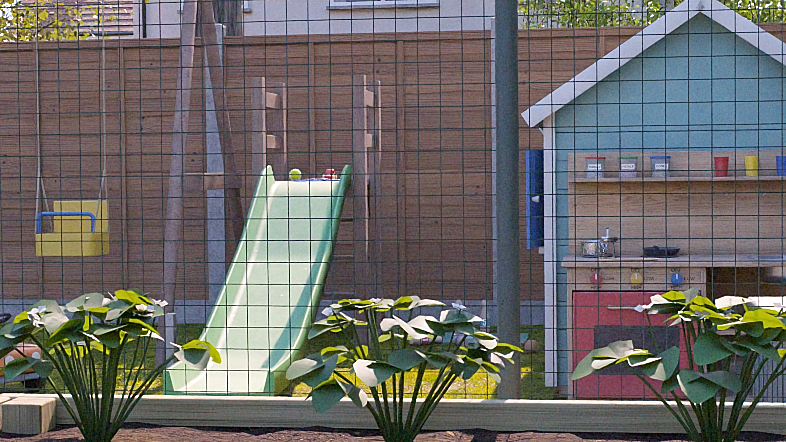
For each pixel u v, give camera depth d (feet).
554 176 18.939
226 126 26.183
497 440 4.546
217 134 28.613
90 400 4.519
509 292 4.956
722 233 18.563
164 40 28.788
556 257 19.076
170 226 22.790
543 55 27.779
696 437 4.144
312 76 28.380
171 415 4.862
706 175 18.564
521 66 27.839
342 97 28.374
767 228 18.479
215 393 18.121
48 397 4.925
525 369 21.709
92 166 29.154
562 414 4.672
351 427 4.774
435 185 28.163
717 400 17.297
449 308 28.179
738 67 18.647
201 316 28.906
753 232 18.506
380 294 25.491
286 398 4.825
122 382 20.681
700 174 18.575
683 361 17.285
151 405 4.871
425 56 28.109
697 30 18.704
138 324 4.227
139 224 29.055
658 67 18.793
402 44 28.100
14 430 4.781
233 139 28.719
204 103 28.776
